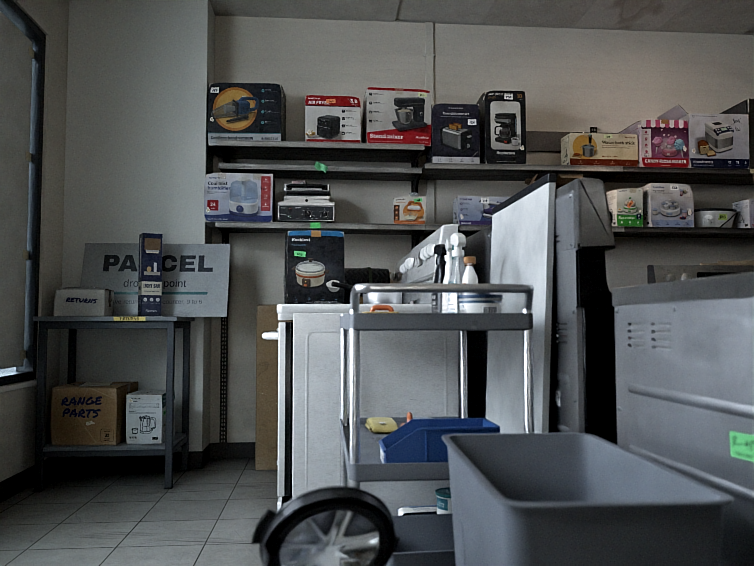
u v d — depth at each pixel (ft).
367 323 5.131
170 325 11.397
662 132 13.465
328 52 14.429
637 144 13.491
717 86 15.131
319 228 12.732
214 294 12.773
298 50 14.376
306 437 7.646
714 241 14.909
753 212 13.559
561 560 2.655
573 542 2.657
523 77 14.762
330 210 12.869
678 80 15.061
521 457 4.276
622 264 14.700
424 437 5.198
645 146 13.417
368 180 14.338
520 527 2.657
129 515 9.693
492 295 5.395
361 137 14.380
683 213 13.443
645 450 4.424
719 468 3.627
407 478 5.087
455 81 14.627
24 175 11.605
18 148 11.372
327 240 10.705
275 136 13.139
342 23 14.492
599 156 13.404
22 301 11.543
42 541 8.543
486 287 5.029
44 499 10.583
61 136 12.786
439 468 5.112
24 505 10.236
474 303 5.406
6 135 10.937
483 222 13.099
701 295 3.800
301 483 7.614
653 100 14.983
